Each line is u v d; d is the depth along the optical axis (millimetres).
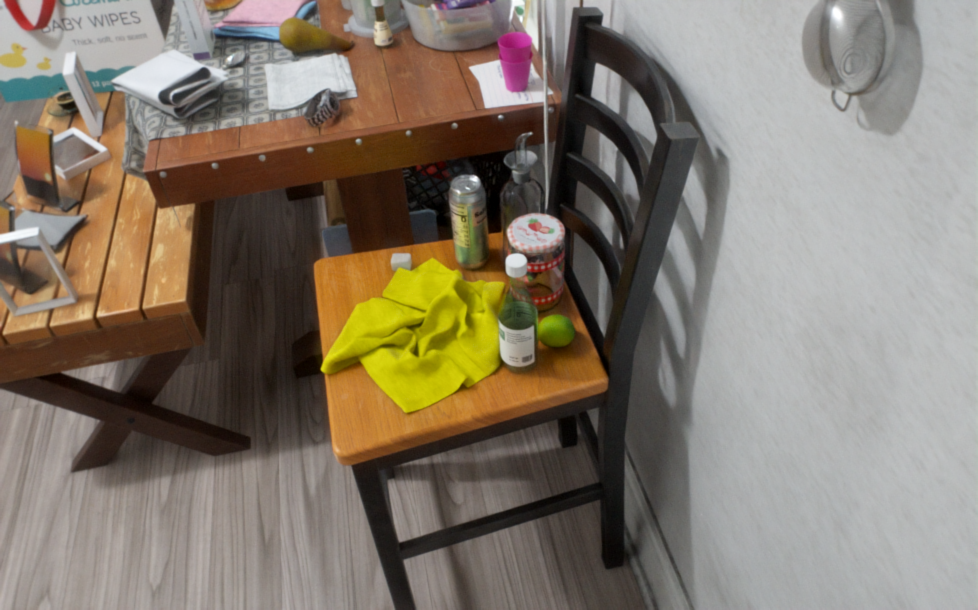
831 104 673
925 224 584
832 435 773
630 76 1041
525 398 1106
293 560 1621
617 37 1048
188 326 1537
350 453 1059
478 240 1259
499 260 1320
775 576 970
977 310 548
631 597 1521
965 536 604
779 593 968
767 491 947
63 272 1472
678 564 1368
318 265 1340
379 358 1158
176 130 1314
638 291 1029
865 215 655
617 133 1098
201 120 1332
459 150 1327
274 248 2355
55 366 1537
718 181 923
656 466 1390
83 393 1605
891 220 622
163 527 1696
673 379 1213
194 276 1596
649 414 1374
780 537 935
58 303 1500
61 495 1771
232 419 1897
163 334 1539
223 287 2244
